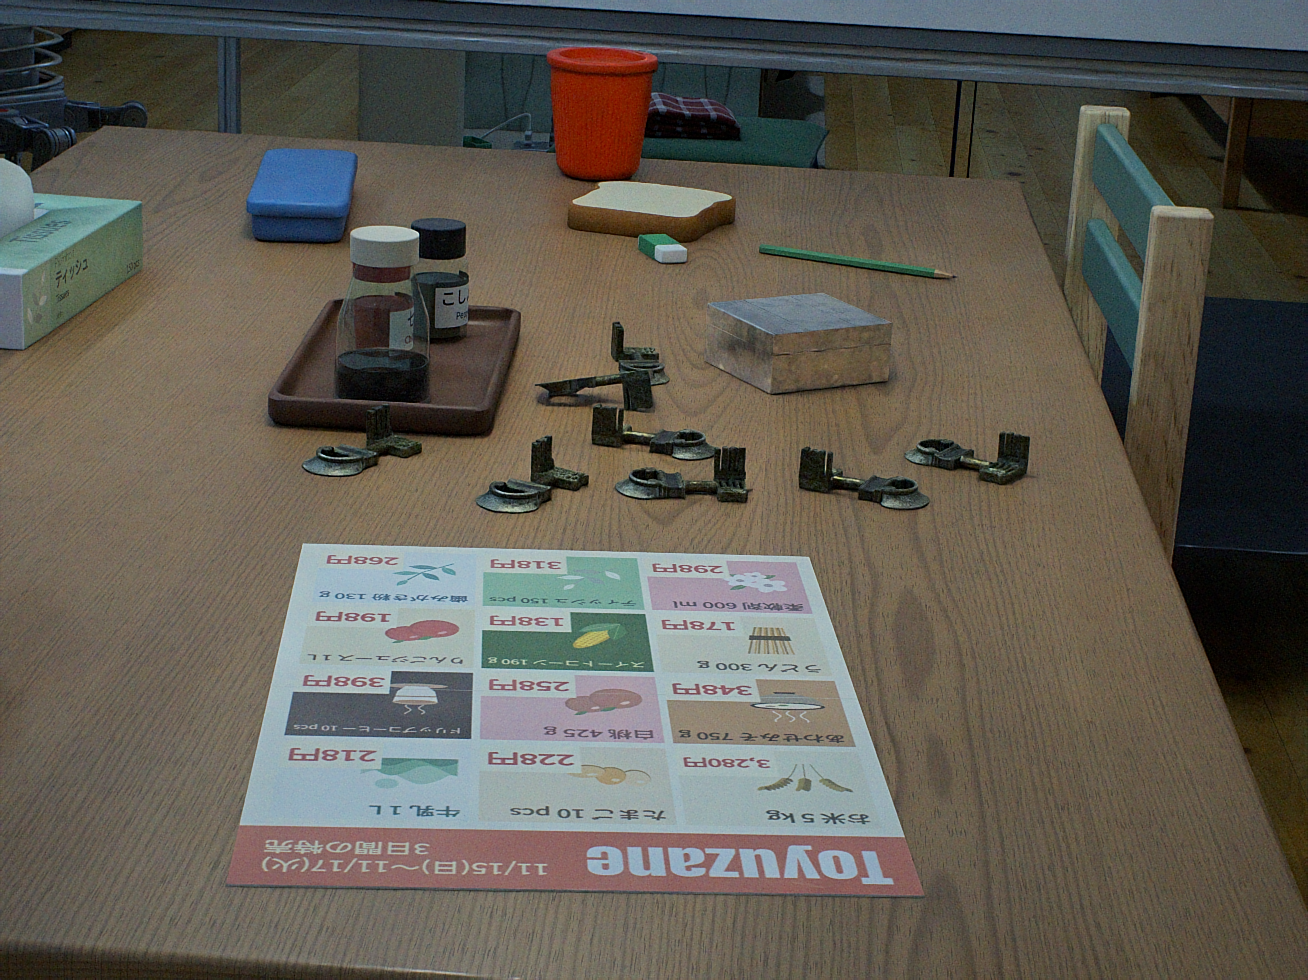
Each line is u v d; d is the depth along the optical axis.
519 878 0.909
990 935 0.888
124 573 1.189
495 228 1.948
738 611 1.178
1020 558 1.273
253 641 1.115
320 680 1.075
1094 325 2.084
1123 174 1.869
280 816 0.948
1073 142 6.450
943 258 1.926
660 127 5.561
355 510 1.292
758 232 1.982
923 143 6.327
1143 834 0.972
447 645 1.120
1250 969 0.873
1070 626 1.184
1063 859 0.948
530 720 1.045
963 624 1.179
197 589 1.173
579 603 1.178
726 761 1.016
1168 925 0.901
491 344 1.596
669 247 1.863
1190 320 1.664
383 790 0.974
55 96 4.812
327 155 2.024
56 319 1.600
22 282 1.535
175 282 1.733
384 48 5.333
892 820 0.971
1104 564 1.270
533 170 2.177
